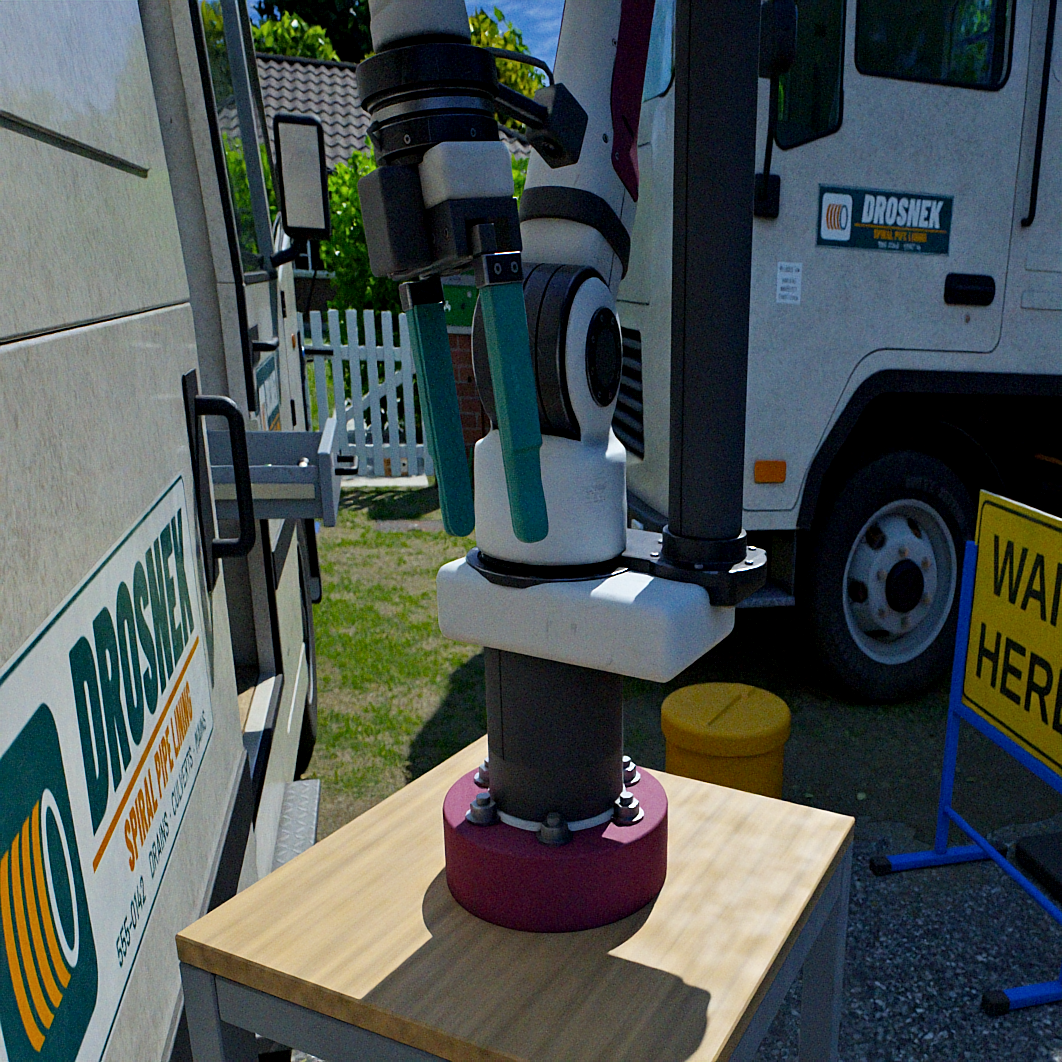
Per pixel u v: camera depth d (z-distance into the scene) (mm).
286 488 1753
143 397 947
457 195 490
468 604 675
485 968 666
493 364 511
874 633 4983
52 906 617
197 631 1126
